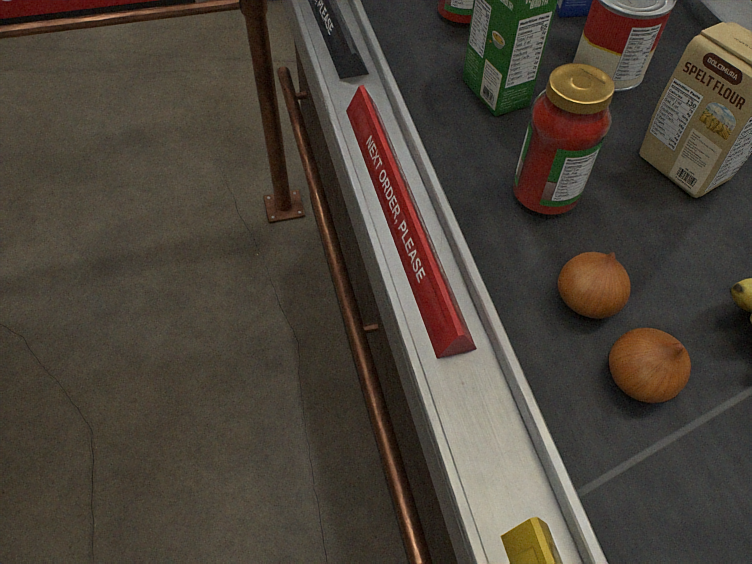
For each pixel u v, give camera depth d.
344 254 1.274
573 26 1.008
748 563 0.548
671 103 0.755
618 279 0.650
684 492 0.583
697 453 0.604
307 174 1.219
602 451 0.604
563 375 0.650
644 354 0.598
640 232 0.762
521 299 0.704
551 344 0.671
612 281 0.647
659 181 0.812
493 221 0.770
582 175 0.722
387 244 0.745
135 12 1.348
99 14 1.340
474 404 0.628
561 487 0.560
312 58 0.928
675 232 0.763
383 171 0.780
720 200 0.794
